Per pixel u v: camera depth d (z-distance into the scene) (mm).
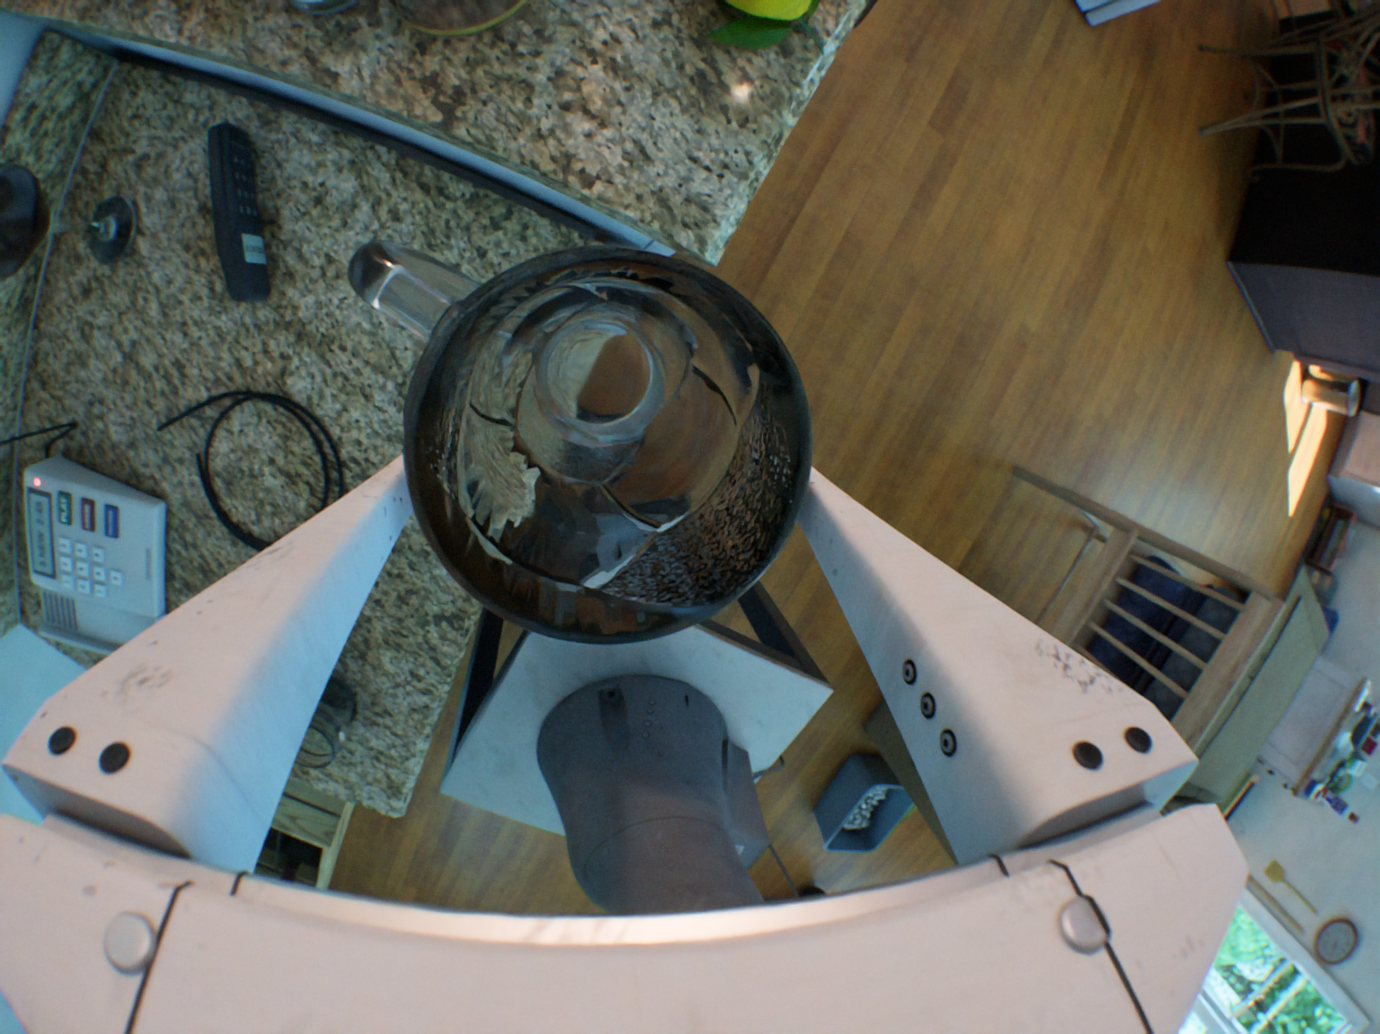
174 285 364
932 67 1082
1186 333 1473
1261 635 693
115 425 386
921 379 1346
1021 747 59
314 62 226
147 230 340
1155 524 1711
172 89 299
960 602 87
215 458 423
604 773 542
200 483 426
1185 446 1629
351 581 92
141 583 415
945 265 1260
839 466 1381
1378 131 735
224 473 429
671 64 268
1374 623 1749
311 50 222
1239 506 1833
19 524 379
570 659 622
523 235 422
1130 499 1637
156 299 363
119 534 390
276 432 430
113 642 425
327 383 427
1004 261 1281
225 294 381
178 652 58
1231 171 1303
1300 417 1789
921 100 1110
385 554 110
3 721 391
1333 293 1061
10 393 325
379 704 533
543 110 266
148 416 394
